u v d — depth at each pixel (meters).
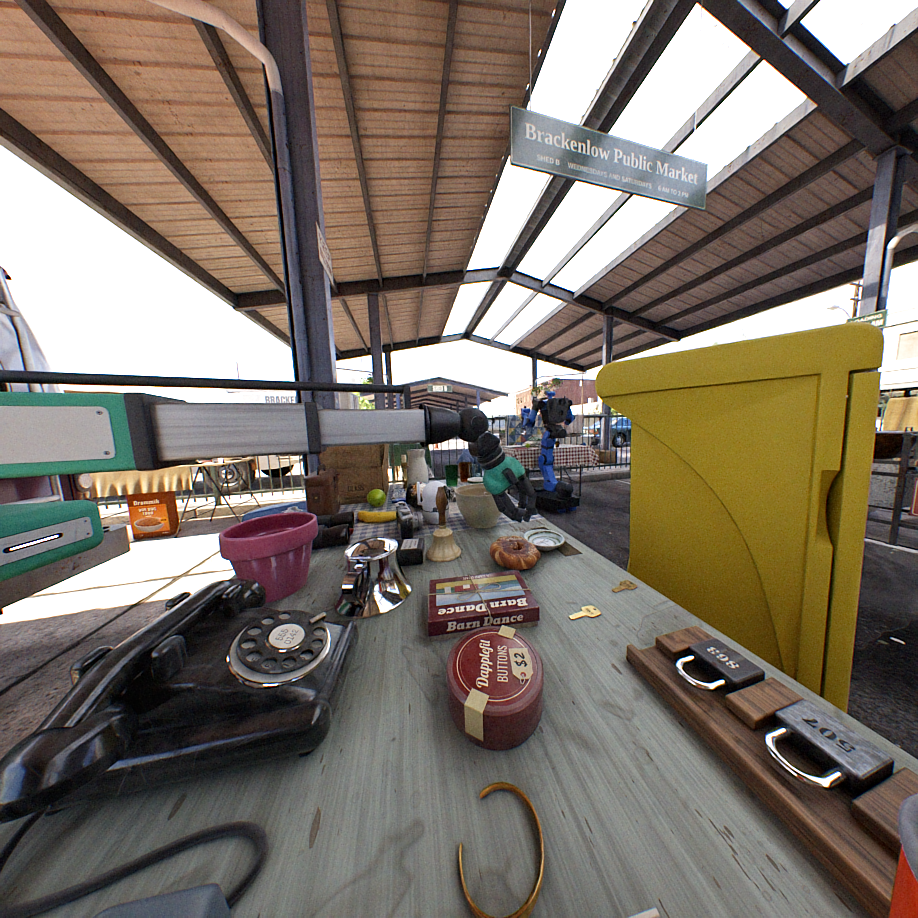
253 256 4.776
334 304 7.356
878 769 0.196
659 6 2.890
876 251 3.614
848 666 0.759
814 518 0.763
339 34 2.427
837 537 0.746
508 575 0.453
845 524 0.732
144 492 2.544
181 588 1.801
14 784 0.154
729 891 0.160
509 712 0.229
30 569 0.379
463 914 0.155
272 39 1.785
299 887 0.166
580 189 4.989
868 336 0.679
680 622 0.377
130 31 2.268
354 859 0.176
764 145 3.771
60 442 0.287
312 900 0.161
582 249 6.398
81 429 0.293
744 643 0.905
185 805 0.205
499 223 5.705
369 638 0.364
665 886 0.163
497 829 0.188
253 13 2.321
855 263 5.521
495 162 4.262
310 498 0.798
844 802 0.190
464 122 3.581
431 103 3.277
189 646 0.251
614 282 7.377
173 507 2.828
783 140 3.803
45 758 0.161
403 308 8.577
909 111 3.262
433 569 0.539
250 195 3.867
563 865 0.171
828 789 0.191
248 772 0.224
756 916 0.152
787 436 0.787
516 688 0.250
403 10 2.505
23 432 0.277
